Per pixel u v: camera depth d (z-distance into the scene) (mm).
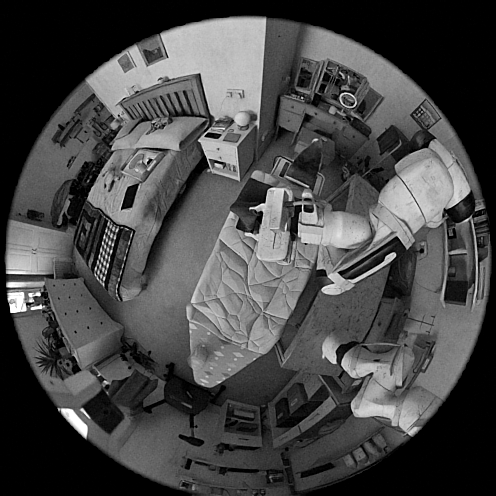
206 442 556
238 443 550
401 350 159
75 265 1411
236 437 645
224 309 515
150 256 1413
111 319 1282
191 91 538
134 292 1096
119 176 875
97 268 827
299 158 401
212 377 498
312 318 493
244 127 862
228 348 508
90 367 592
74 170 867
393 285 712
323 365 477
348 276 242
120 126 1217
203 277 520
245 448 519
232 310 516
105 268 834
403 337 496
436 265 421
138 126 789
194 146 1035
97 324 995
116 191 886
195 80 406
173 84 411
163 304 1381
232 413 1180
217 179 1461
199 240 1421
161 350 1344
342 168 1473
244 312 517
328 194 1450
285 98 754
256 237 348
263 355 1346
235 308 517
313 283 1144
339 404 497
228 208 1439
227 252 530
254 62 253
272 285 522
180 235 1425
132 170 866
